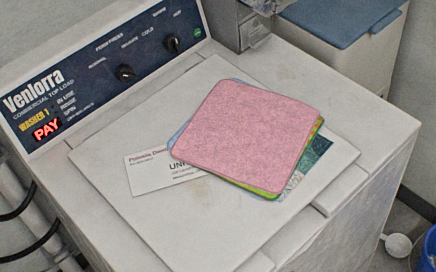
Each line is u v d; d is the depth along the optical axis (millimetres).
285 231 951
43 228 1488
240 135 1038
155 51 1188
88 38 1066
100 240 942
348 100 1116
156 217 943
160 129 1083
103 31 1081
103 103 1148
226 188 971
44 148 1092
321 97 1129
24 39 1184
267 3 1100
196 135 1048
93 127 1130
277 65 1208
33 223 1446
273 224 912
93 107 1134
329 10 1273
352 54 1247
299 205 933
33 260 1663
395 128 1054
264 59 1226
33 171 1066
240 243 893
